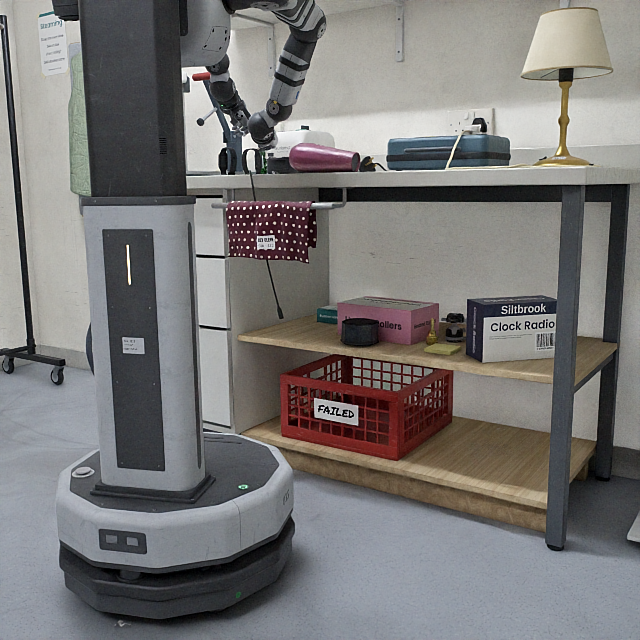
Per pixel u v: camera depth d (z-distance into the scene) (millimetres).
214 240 2158
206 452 1718
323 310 2395
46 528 1875
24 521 1916
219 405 2253
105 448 1475
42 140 3436
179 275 1383
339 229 2586
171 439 1436
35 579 1630
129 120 1352
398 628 1433
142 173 1365
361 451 2084
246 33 2679
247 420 2308
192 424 1449
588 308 2143
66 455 2386
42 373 3453
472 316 1879
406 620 1459
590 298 2135
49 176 3448
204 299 2219
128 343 1417
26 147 3512
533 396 2280
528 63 1769
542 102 2125
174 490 1455
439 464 2000
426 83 2317
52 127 3380
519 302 1837
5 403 2976
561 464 1685
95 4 1328
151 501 1454
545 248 2187
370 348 2016
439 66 2284
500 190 2161
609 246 2013
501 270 2274
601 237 2092
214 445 1764
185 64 1536
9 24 3401
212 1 1406
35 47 3359
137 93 1339
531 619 1457
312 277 2542
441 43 2269
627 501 1990
